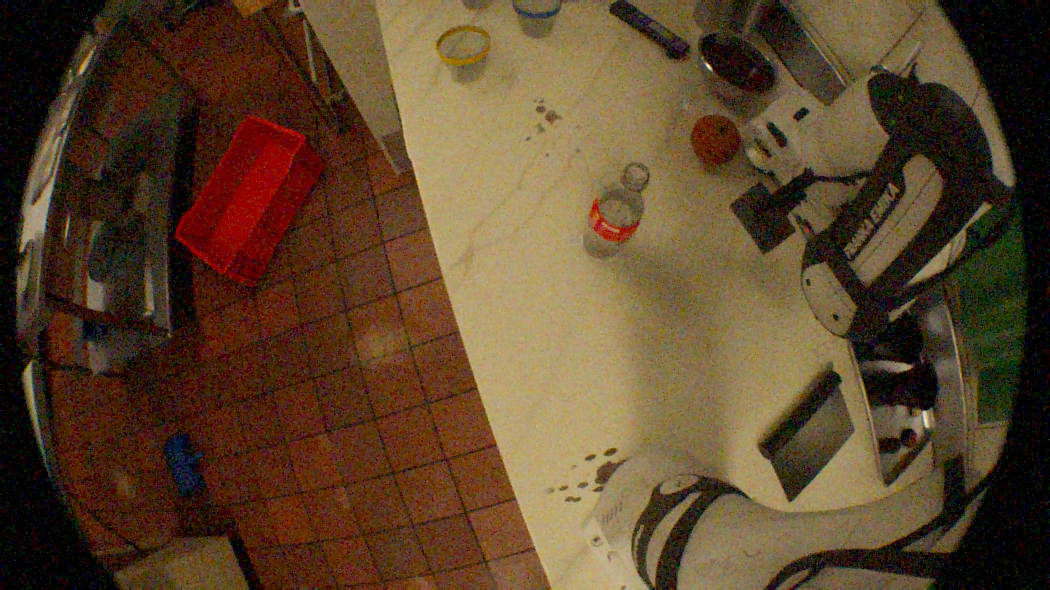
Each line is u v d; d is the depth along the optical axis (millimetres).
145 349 1119
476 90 536
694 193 499
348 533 1202
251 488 1227
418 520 1220
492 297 470
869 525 125
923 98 97
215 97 1647
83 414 1250
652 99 533
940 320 387
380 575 1167
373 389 1321
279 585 1134
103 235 1232
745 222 383
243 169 1462
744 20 498
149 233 1226
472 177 504
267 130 1405
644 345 456
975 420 311
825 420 420
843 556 62
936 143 98
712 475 360
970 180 87
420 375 1332
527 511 416
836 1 387
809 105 315
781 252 481
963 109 77
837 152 246
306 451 1268
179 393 1303
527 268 477
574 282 473
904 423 419
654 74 544
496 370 452
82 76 672
